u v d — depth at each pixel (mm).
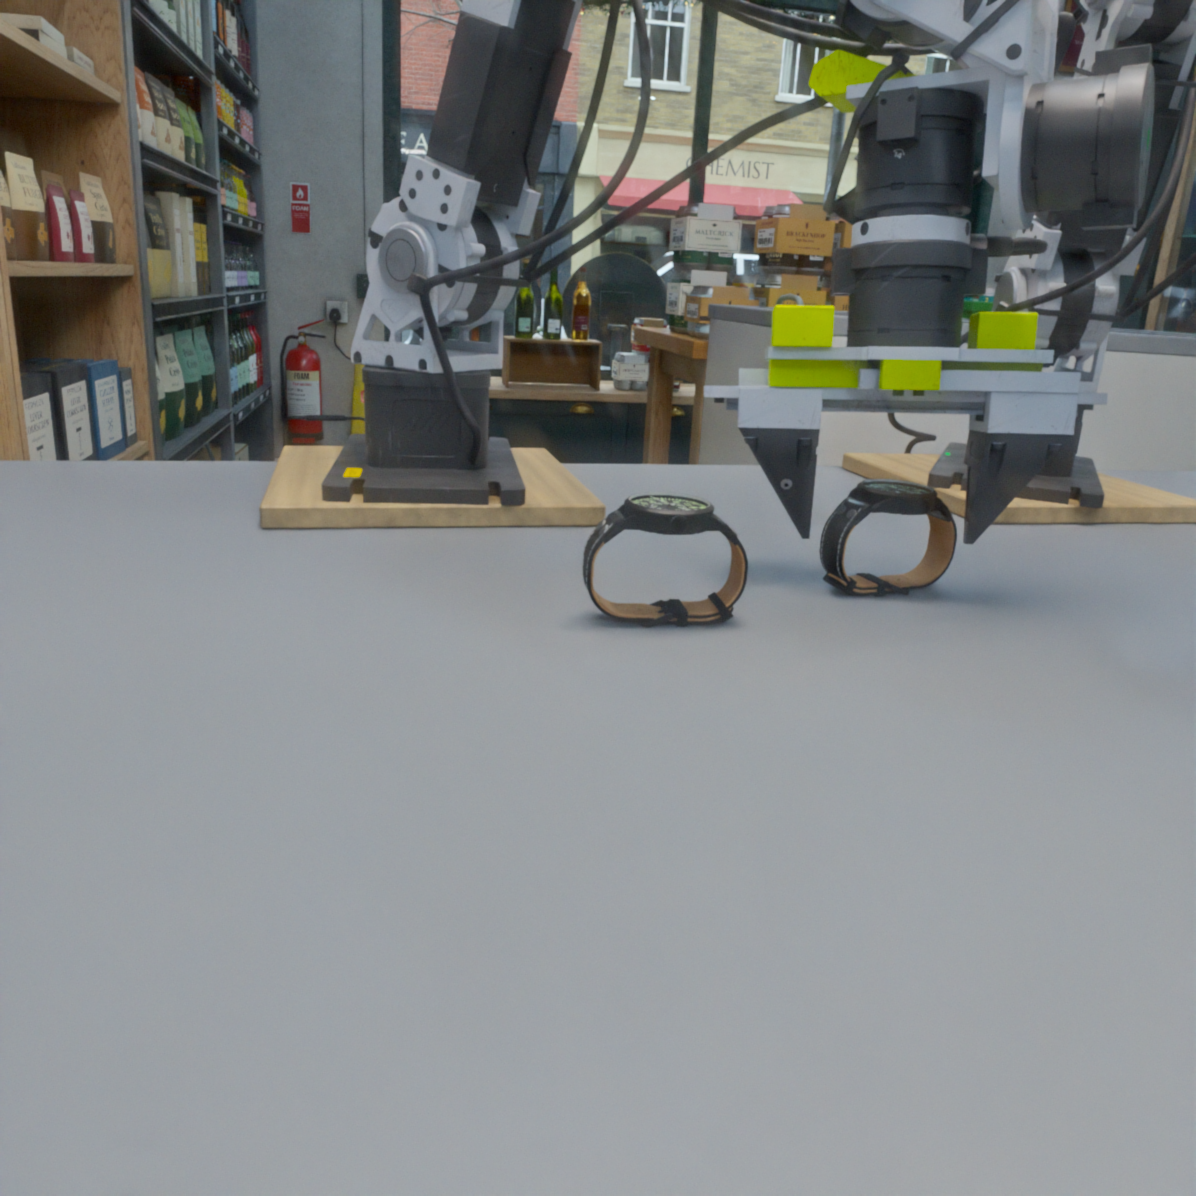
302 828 273
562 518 623
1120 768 336
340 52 3789
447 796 295
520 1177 170
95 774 295
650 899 250
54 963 214
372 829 275
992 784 320
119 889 241
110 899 237
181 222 2594
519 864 262
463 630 434
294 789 294
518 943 231
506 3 543
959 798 310
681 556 573
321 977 216
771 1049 202
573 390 4031
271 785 295
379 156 3934
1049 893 261
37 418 1546
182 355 2645
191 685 362
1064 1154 179
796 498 515
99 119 1937
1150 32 629
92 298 2038
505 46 549
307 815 280
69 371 1693
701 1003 214
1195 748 354
